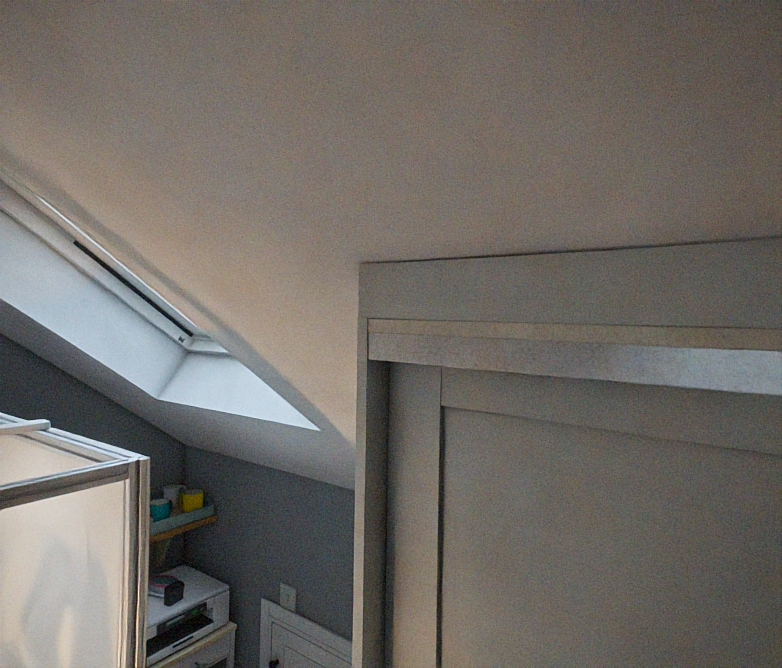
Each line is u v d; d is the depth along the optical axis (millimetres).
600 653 639
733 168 449
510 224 586
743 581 555
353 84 519
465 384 714
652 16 385
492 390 691
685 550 581
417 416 762
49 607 1266
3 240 1665
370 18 461
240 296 1007
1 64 721
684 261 521
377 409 777
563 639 663
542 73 441
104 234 1016
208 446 2457
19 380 2145
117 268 1845
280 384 1341
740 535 553
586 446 633
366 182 620
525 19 415
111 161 801
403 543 787
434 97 496
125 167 799
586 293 574
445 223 624
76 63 659
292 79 544
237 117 619
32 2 611
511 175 532
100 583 1125
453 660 756
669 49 397
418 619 778
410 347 710
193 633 2281
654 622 603
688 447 573
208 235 866
